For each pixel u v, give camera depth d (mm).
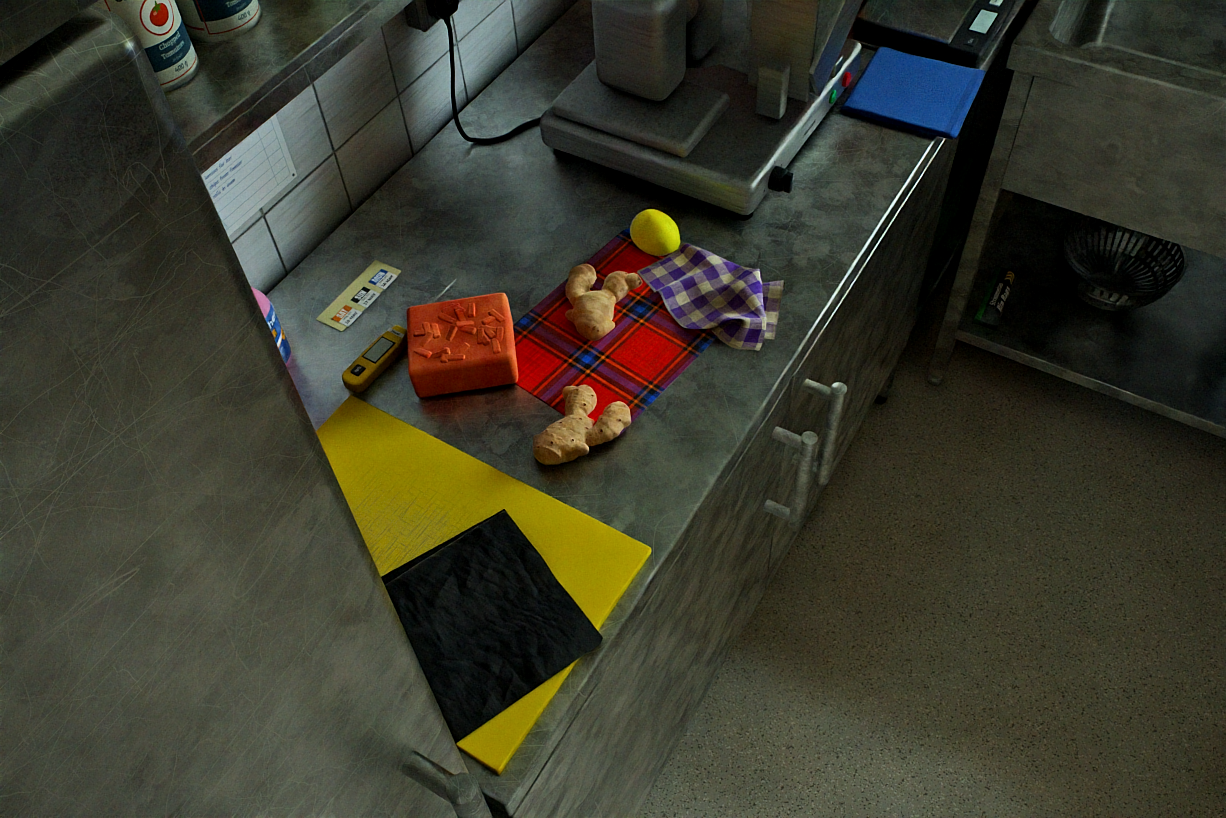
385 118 1606
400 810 776
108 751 464
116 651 443
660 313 1450
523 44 1848
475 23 1706
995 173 2004
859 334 1725
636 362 1399
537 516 1251
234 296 422
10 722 407
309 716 606
